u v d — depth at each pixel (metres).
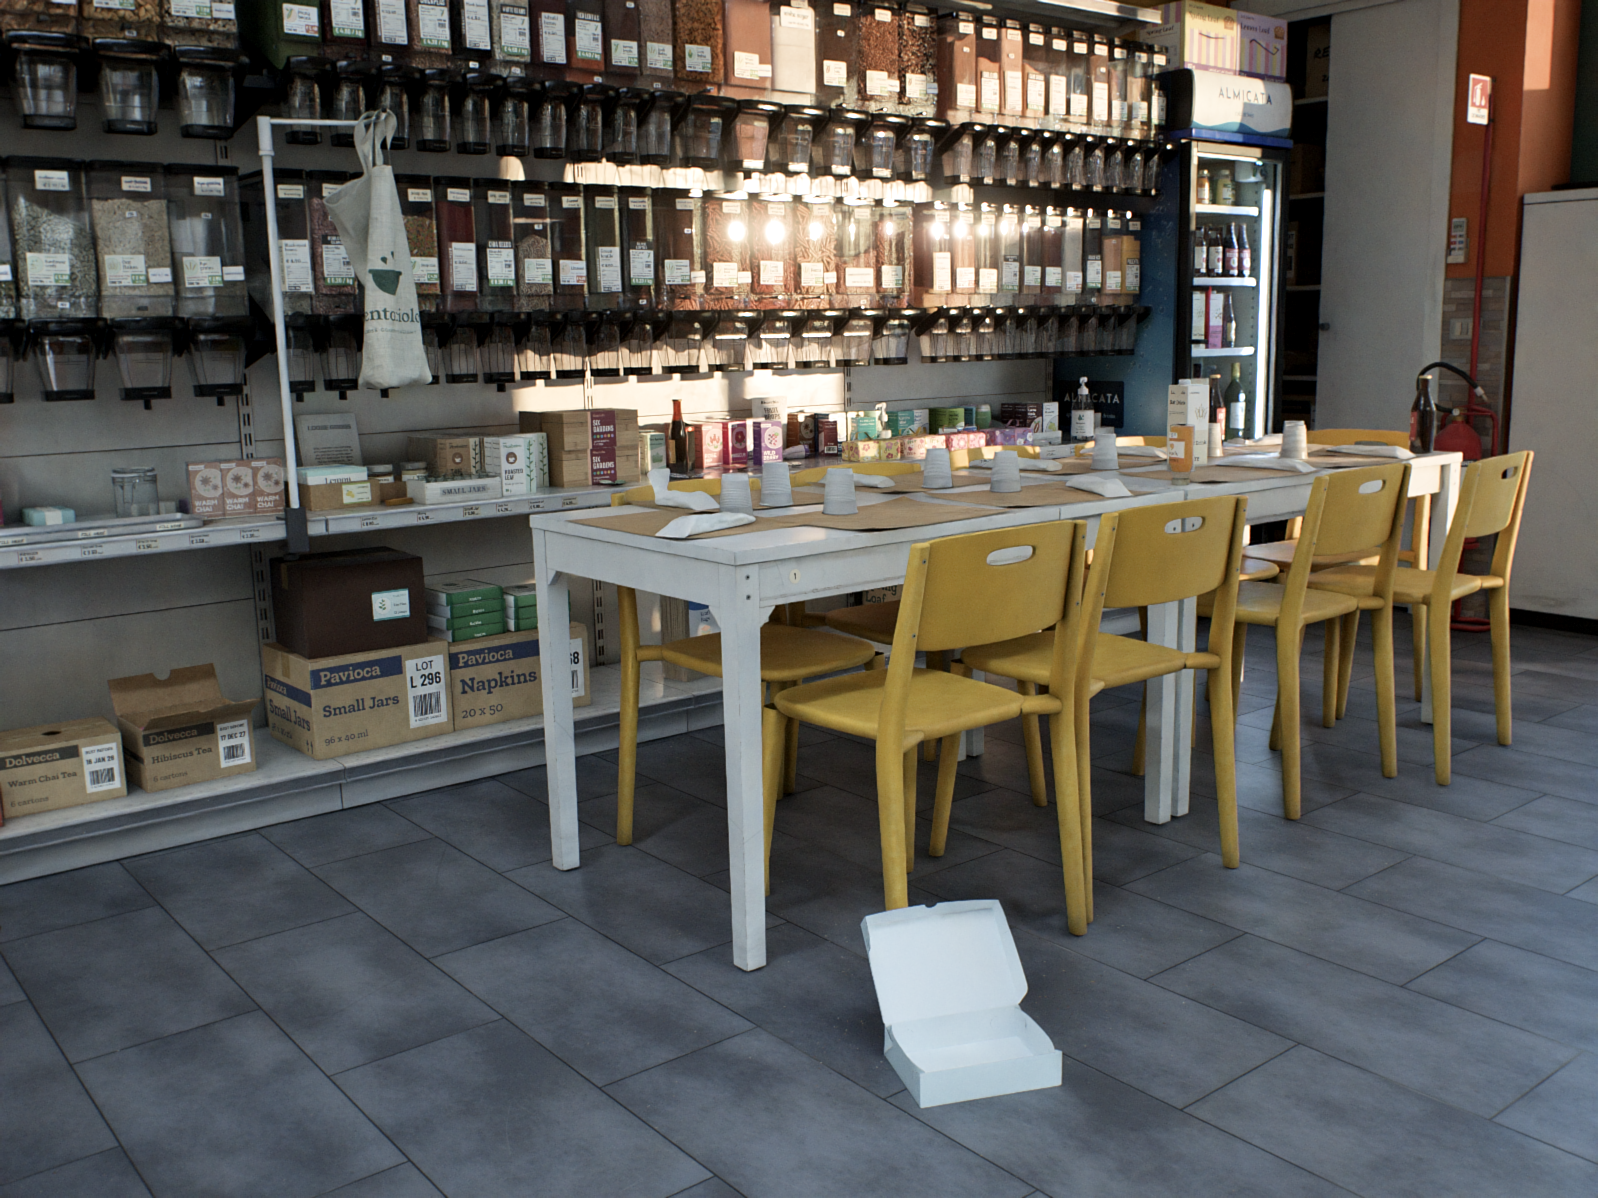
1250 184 5.388
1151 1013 2.362
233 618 3.698
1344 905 2.779
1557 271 4.954
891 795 2.355
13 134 3.248
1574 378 4.957
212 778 3.328
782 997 2.449
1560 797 3.371
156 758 3.237
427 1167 1.964
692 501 2.947
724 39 3.833
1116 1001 2.407
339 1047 2.304
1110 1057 2.223
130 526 3.070
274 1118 2.095
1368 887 2.864
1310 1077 2.149
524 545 4.192
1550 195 4.937
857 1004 2.417
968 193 5.103
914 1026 2.245
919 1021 2.245
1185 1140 1.991
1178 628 3.210
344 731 3.495
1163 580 2.705
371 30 3.238
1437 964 2.514
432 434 3.877
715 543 2.483
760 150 3.937
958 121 4.412
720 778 3.660
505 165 4.002
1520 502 3.653
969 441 4.634
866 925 2.282
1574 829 3.159
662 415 4.431
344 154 3.721
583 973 2.557
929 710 2.544
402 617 3.565
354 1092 2.165
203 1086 2.189
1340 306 5.617
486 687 3.735
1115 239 4.995
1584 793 3.395
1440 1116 2.033
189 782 3.293
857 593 5.021
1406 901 2.791
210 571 3.648
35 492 3.373
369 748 3.544
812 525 2.686
